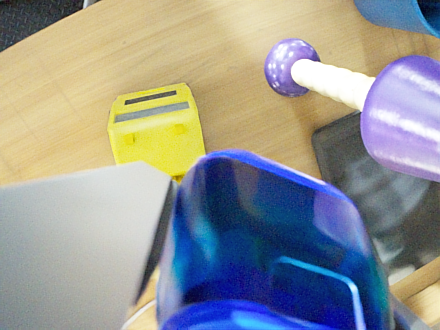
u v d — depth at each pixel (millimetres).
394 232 309
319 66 194
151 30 215
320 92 189
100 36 210
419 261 335
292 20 228
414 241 320
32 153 229
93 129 232
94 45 211
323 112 259
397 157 112
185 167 183
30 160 231
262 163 70
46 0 916
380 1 196
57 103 220
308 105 254
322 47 239
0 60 202
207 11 217
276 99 248
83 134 232
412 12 171
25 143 225
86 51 212
